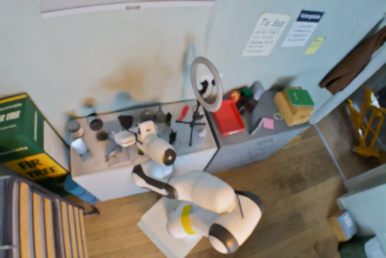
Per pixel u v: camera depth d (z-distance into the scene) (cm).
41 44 75.2
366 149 235.5
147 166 79.2
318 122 260.2
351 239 176.9
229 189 60.0
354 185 203.9
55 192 154.8
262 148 163.4
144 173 76.1
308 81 170.7
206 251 166.0
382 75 238.8
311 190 208.3
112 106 126.6
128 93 120.6
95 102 118.3
